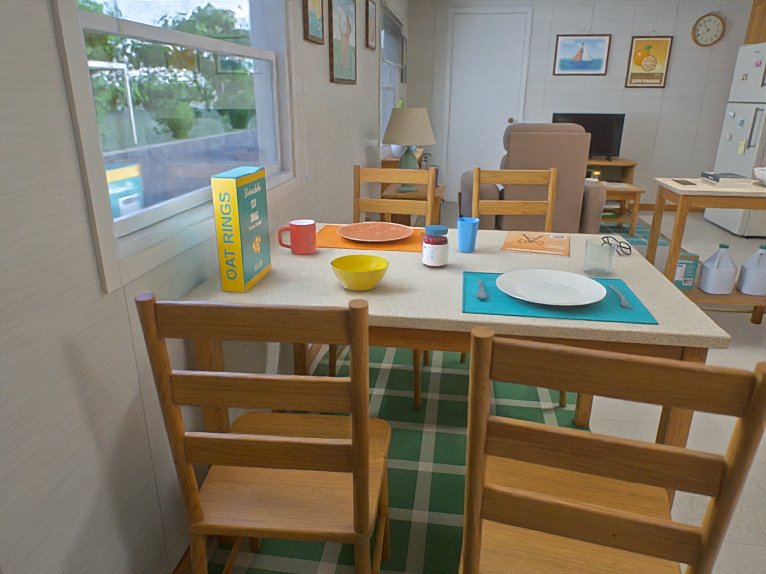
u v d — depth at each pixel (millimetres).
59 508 957
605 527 783
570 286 1368
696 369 646
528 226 3608
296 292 1338
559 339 1200
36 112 857
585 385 693
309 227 1619
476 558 886
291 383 875
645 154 5939
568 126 3454
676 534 753
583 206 3612
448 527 1611
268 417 1360
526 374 712
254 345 1857
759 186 2698
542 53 5755
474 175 2323
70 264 951
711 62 5559
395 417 2156
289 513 1051
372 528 1025
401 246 1743
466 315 1207
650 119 5817
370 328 1257
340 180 3033
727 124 5193
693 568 765
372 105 3937
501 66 5881
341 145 3010
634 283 1421
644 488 1124
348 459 934
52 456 933
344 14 2825
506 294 1331
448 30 5801
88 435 1024
